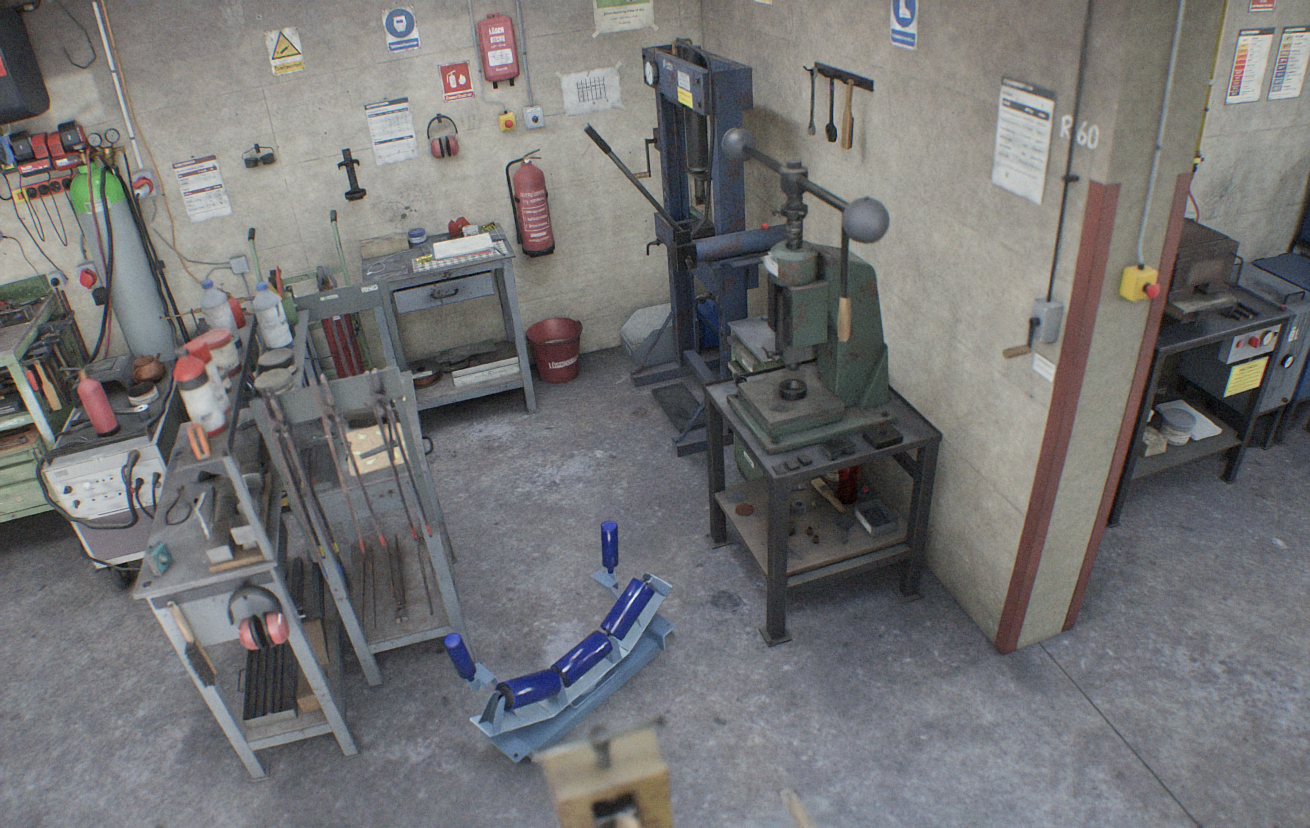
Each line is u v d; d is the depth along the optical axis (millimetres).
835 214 3228
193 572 2163
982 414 2598
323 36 3573
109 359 3509
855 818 2329
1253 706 2436
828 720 2628
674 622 3049
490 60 3802
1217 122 3112
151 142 3574
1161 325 2853
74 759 2677
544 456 3991
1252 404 3147
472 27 3732
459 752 2647
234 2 3385
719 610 3078
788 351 2627
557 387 4511
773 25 3304
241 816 2476
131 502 2993
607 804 1254
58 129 3349
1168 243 2016
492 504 3720
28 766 2654
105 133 3336
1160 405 3465
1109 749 2397
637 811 1243
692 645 2950
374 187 3997
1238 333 2871
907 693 2680
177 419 3399
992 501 2646
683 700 2753
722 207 3317
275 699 2639
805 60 3131
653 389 4353
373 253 3997
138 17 3291
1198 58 1754
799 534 2989
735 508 3139
